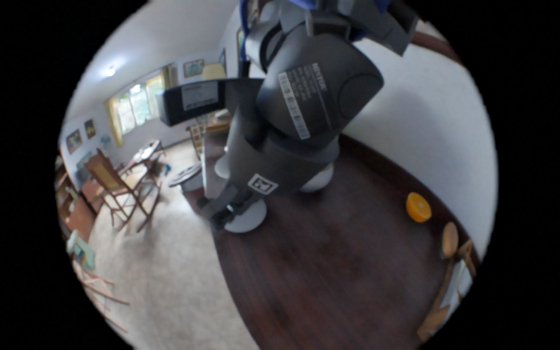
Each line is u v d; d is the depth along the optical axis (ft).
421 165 0.660
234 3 1.500
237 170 0.282
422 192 0.629
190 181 4.263
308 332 0.267
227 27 3.268
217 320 1.664
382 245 0.517
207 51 6.283
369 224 0.631
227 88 0.270
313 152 0.227
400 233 0.541
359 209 0.721
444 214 0.427
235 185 0.325
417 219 0.522
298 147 0.215
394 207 0.696
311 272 0.477
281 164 0.220
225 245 0.582
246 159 0.243
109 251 1.922
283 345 0.225
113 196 2.652
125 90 4.115
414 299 0.213
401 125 0.731
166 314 1.353
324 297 0.382
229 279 0.453
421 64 0.279
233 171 0.297
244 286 0.434
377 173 0.997
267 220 0.701
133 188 3.011
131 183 3.284
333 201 0.786
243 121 0.203
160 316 1.214
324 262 0.506
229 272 0.478
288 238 0.615
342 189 0.864
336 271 0.465
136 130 6.746
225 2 1.301
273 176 0.249
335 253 0.534
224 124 1.688
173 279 2.249
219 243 0.589
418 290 0.239
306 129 0.193
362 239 0.568
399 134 0.780
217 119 4.347
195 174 2.927
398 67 0.485
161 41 2.171
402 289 0.295
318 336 0.245
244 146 0.228
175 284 2.154
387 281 0.362
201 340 1.094
